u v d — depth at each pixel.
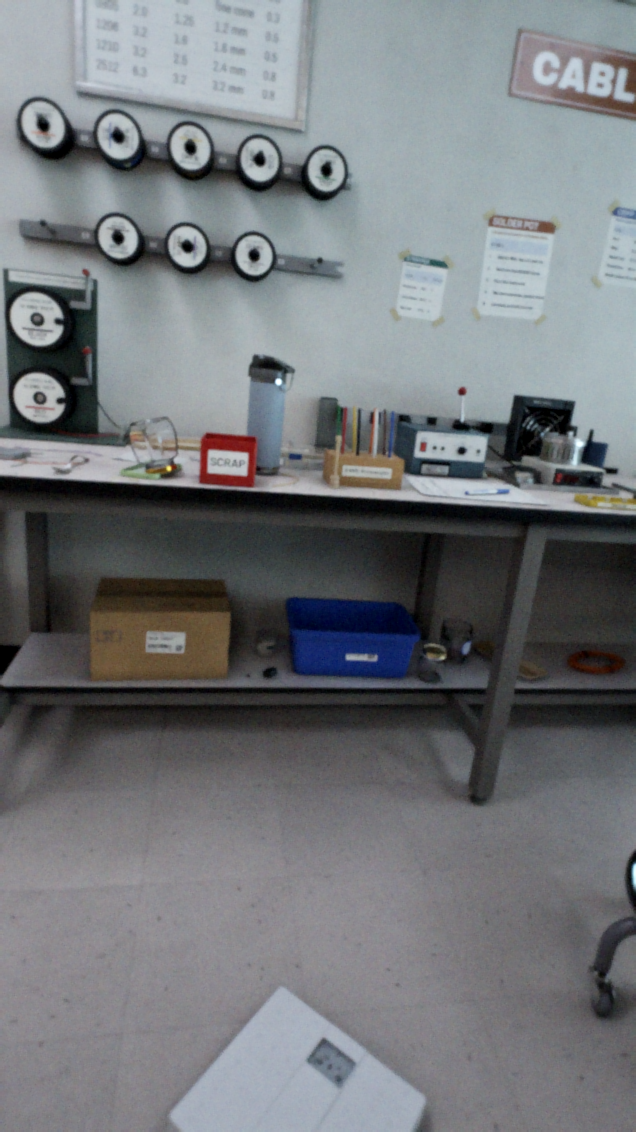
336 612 2.018
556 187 1.890
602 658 2.154
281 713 1.992
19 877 1.295
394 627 2.045
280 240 1.807
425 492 1.391
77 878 1.307
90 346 1.658
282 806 1.579
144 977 1.117
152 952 1.164
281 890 1.329
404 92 1.747
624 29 1.792
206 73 1.654
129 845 1.407
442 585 2.230
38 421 1.608
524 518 1.363
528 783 1.771
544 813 1.653
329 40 1.681
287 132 1.729
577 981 1.194
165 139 1.686
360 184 1.799
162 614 1.665
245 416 1.940
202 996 1.094
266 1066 0.960
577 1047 1.074
